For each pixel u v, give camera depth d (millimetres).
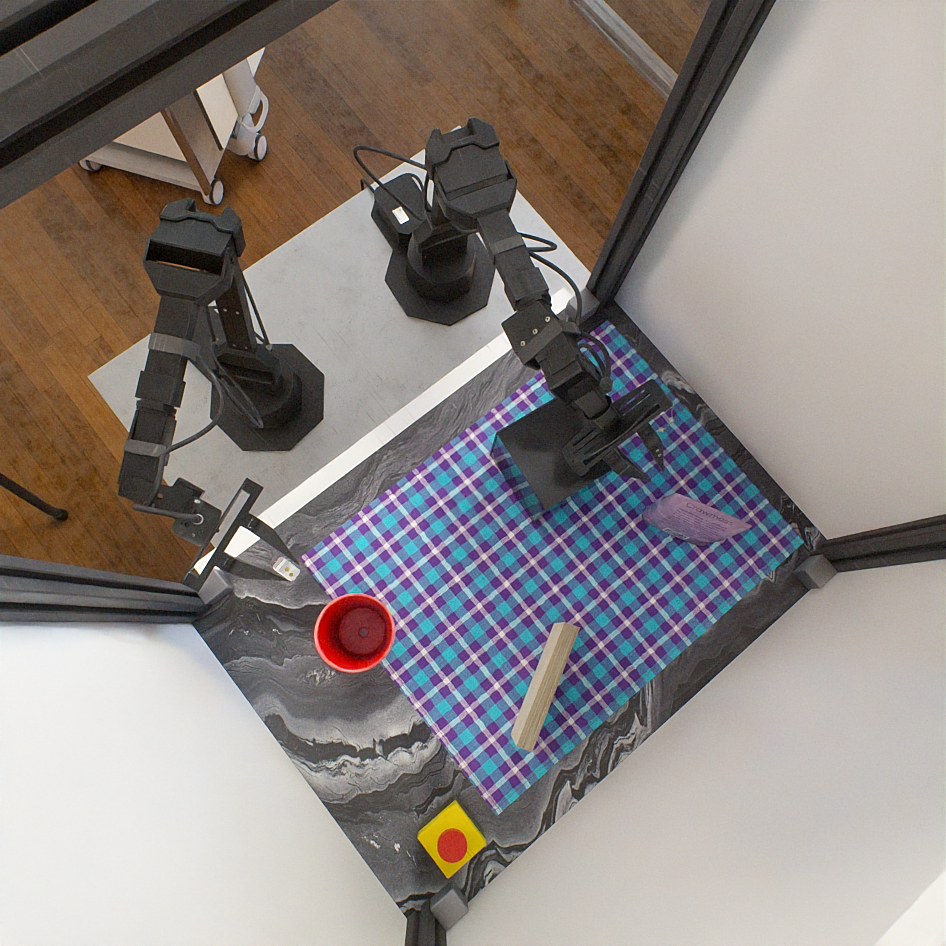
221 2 255
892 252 655
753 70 652
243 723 906
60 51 235
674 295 989
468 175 872
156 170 1924
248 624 1008
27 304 1951
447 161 868
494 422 1084
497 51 2188
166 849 550
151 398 814
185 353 825
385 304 1295
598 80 2185
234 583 1018
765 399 970
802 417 928
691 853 657
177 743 697
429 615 1021
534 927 752
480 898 930
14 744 476
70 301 1958
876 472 877
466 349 1285
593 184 2111
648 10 2246
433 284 1232
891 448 827
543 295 823
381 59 2162
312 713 988
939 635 678
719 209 806
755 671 932
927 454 785
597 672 1017
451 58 2175
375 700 996
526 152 2122
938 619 706
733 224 803
